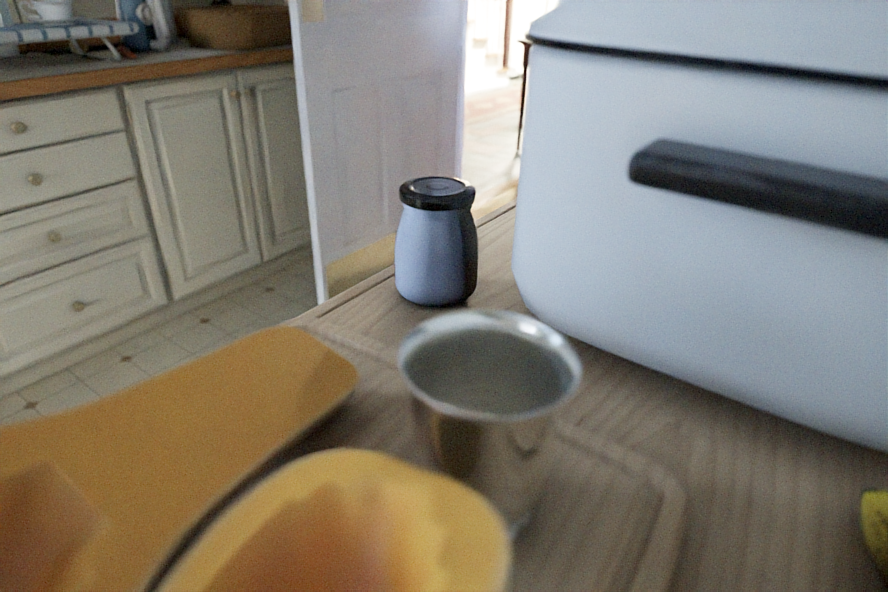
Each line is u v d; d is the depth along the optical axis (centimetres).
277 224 227.1
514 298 48.0
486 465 21.1
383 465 21.1
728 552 27.0
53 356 178.7
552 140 34.3
